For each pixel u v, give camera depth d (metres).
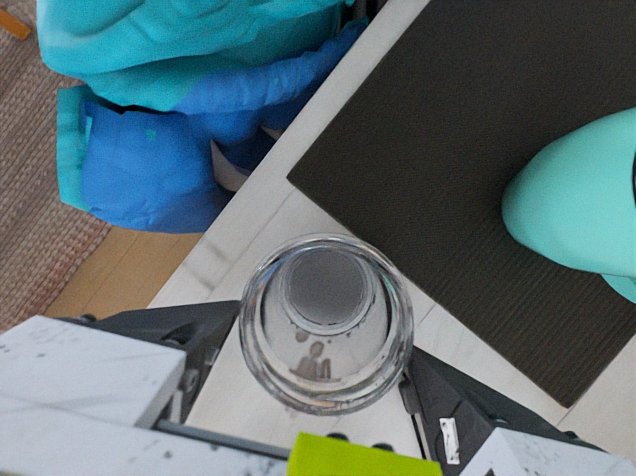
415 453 0.202
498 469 0.068
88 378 0.056
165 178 0.205
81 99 0.151
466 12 0.199
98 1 0.116
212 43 0.147
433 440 0.096
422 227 0.200
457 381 0.101
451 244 0.199
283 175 0.208
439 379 0.102
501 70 0.198
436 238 0.199
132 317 0.083
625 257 0.119
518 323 0.196
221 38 0.150
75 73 0.140
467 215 0.198
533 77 0.196
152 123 0.178
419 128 0.201
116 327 0.074
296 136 0.208
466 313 0.198
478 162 0.198
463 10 0.200
